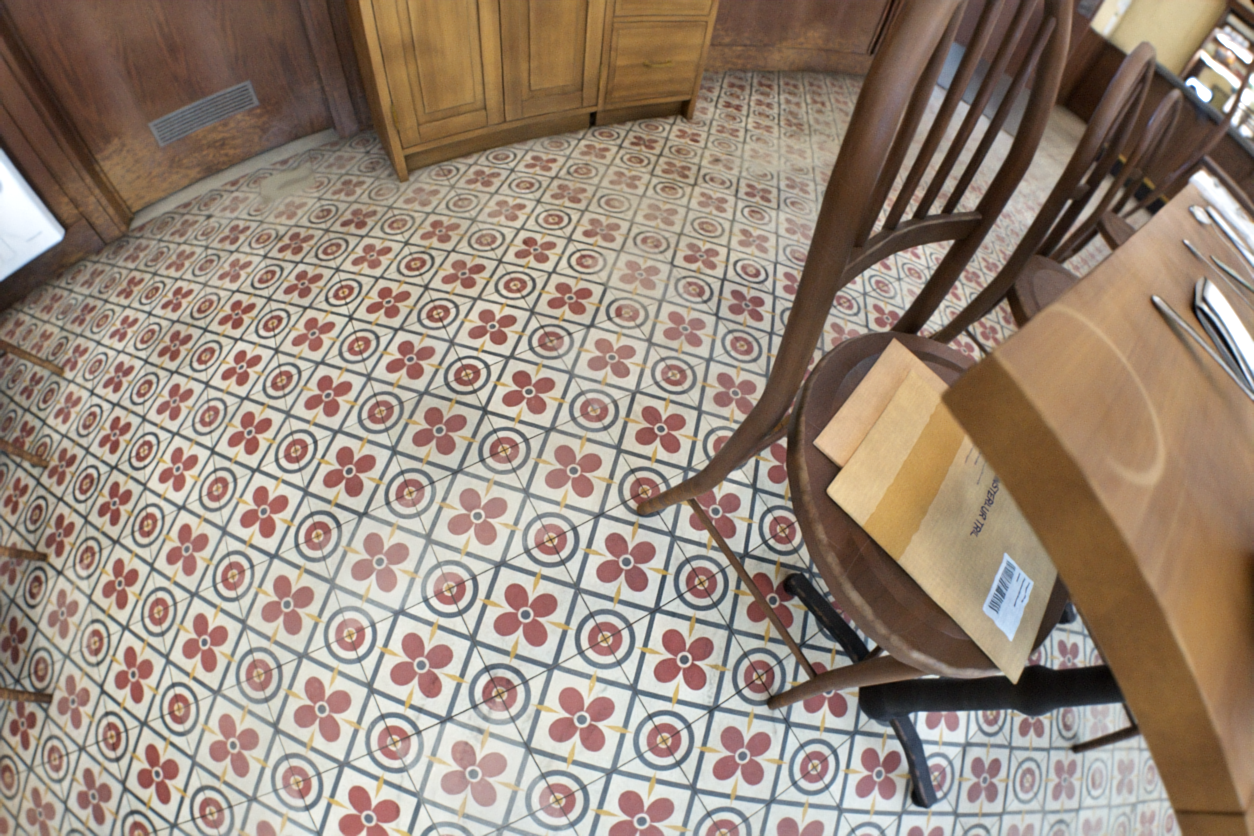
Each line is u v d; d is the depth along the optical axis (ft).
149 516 2.505
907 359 1.585
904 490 1.313
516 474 2.894
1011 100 0.889
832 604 2.641
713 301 3.702
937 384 1.545
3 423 2.645
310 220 3.925
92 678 1.949
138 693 1.983
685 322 3.567
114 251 3.715
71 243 3.428
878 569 1.217
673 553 2.737
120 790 1.678
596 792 2.099
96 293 3.415
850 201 0.748
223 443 2.811
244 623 2.301
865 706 2.129
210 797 1.801
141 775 1.758
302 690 2.182
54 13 1.864
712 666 2.446
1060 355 0.359
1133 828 1.773
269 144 4.475
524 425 3.054
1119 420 0.330
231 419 2.901
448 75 3.526
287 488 2.716
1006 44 0.707
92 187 3.220
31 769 1.545
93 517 2.431
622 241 3.959
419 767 2.078
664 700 2.348
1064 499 0.321
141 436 2.764
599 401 3.178
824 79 6.862
